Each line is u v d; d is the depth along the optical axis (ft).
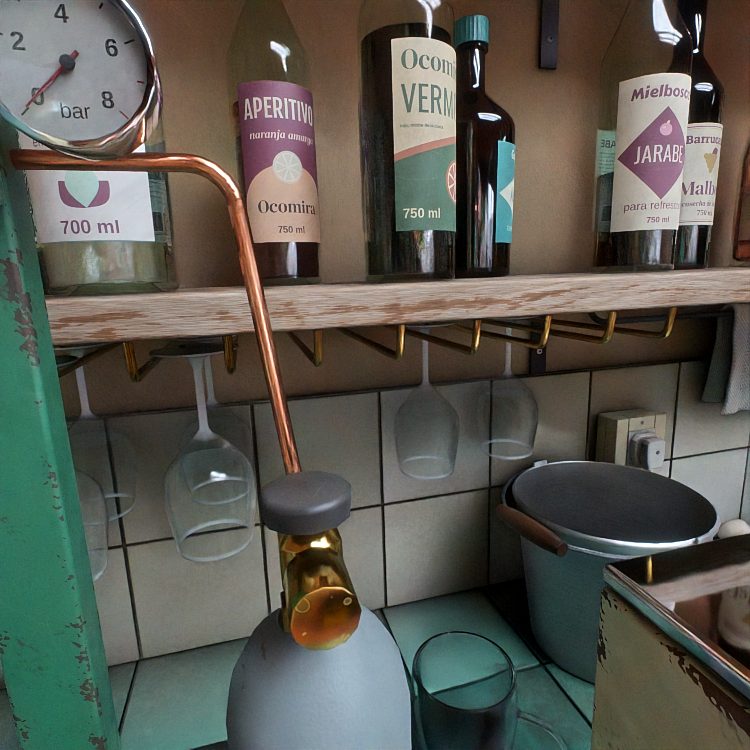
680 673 0.689
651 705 0.748
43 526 0.683
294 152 1.330
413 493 2.021
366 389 1.926
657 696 0.734
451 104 1.145
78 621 0.722
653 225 1.400
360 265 1.845
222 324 0.940
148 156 0.657
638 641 0.763
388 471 1.972
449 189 1.175
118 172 0.976
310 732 0.602
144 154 0.656
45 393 0.661
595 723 0.884
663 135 1.351
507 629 1.958
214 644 1.935
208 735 1.548
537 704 1.617
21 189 0.642
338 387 1.912
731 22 2.064
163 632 1.853
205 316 0.929
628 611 0.783
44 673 0.722
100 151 0.571
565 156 1.980
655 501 1.948
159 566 1.802
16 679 0.713
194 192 1.651
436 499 2.057
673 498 1.880
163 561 1.802
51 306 0.859
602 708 0.861
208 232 1.686
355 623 0.564
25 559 0.685
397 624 2.009
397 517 2.024
